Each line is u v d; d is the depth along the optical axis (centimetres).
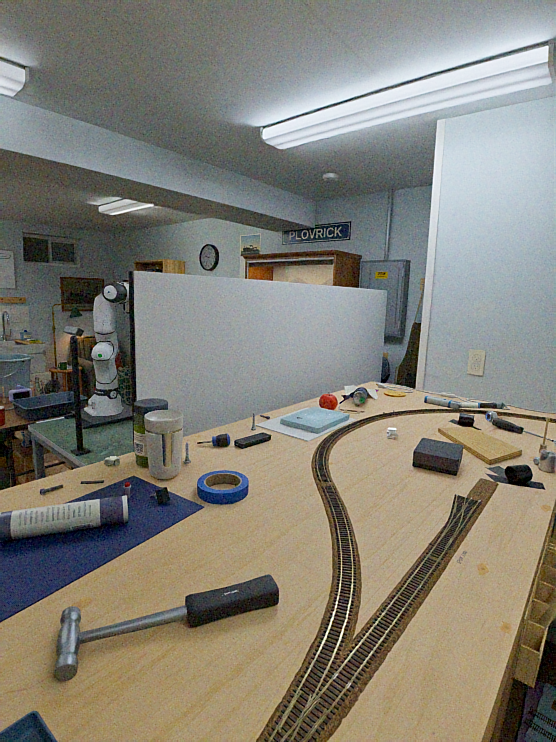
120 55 133.0
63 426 198.3
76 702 39.7
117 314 573.1
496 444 116.9
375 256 308.7
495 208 165.3
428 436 127.5
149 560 63.3
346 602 54.9
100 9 109.8
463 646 48.4
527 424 143.1
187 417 138.5
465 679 43.8
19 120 166.9
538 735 123.7
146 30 119.5
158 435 88.0
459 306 179.4
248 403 161.3
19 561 60.9
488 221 167.6
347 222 320.5
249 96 161.1
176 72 143.8
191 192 240.8
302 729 37.7
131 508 78.4
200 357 139.3
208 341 141.1
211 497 81.7
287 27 117.1
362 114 159.3
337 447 115.8
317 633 50.1
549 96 147.6
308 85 150.9
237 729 38.0
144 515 76.1
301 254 306.9
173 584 58.2
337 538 70.3
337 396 176.8
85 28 118.3
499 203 164.1
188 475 94.5
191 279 131.9
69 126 182.9
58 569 59.7
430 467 101.1
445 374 186.8
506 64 123.1
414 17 109.8
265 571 61.9
